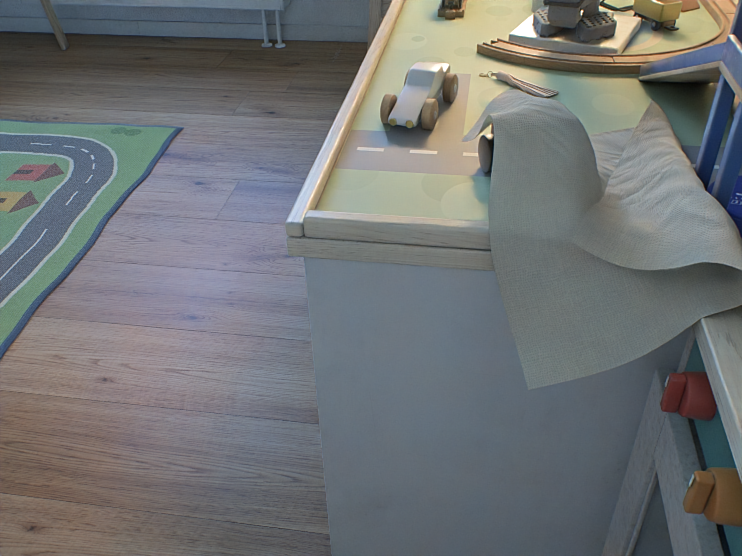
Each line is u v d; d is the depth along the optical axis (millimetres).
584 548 782
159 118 2082
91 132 2001
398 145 723
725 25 988
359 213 580
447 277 597
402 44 977
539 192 556
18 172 1813
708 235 506
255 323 1314
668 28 984
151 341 1279
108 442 1090
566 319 547
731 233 504
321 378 691
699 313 483
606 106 792
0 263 1481
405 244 577
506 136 562
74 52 2577
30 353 1260
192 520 975
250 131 1996
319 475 1032
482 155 668
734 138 517
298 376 1199
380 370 672
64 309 1360
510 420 684
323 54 2505
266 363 1226
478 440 708
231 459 1059
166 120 2070
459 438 710
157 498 1006
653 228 547
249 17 2627
